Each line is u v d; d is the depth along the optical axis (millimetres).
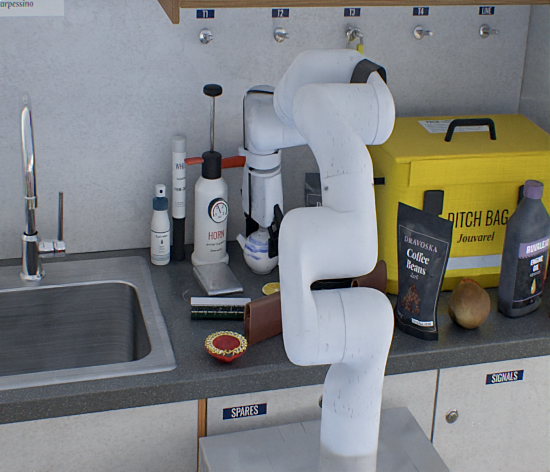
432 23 2223
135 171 2130
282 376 1765
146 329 1893
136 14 2022
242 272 2118
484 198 2040
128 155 2114
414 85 2260
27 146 1764
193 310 1919
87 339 2066
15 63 1983
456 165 1989
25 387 1694
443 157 1981
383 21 2186
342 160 1486
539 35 2256
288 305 1452
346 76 1653
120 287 2052
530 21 2292
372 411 1506
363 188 1487
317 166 2254
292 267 1445
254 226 2140
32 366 2046
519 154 2024
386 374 1831
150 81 2076
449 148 2018
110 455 1728
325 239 1455
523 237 1947
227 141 2170
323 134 1498
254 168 2020
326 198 1500
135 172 2131
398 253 1924
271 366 1766
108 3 1998
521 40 2303
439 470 1675
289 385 1776
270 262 2092
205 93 2016
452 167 1988
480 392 1926
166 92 2094
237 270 2125
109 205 2138
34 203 1789
